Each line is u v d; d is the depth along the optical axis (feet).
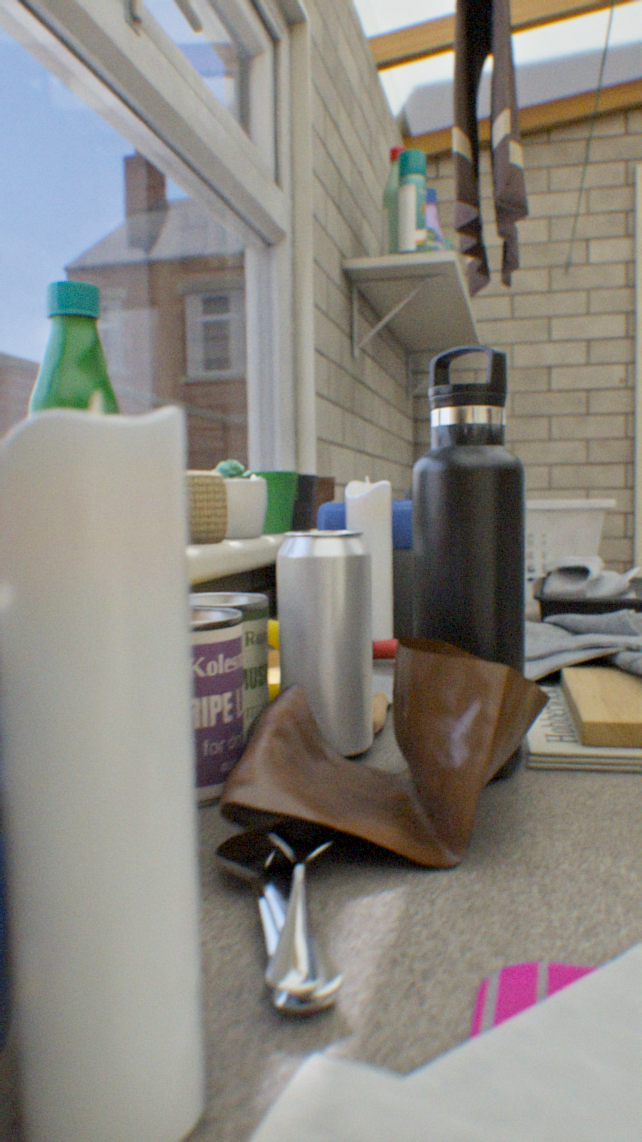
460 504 1.645
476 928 1.115
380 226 6.619
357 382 5.721
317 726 1.669
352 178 5.541
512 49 3.041
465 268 8.351
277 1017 0.924
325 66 4.781
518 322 8.269
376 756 1.895
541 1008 0.918
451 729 1.370
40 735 0.670
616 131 7.910
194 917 0.754
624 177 7.926
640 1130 0.730
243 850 1.293
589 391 8.158
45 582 0.658
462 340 7.552
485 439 1.674
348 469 5.438
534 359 8.259
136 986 0.695
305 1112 0.744
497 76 2.817
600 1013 0.906
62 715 0.665
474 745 1.336
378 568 3.060
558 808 1.551
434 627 1.693
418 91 7.387
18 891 0.698
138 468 0.674
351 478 5.532
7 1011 0.854
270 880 1.271
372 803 1.534
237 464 3.047
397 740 1.589
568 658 2.418
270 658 2.622
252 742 1.427
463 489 1.641
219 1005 0.948
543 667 2.468
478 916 1.148
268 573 3.751
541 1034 0.872
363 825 1.317
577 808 1.549
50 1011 0.689
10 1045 0.876
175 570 0.713
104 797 0.675
